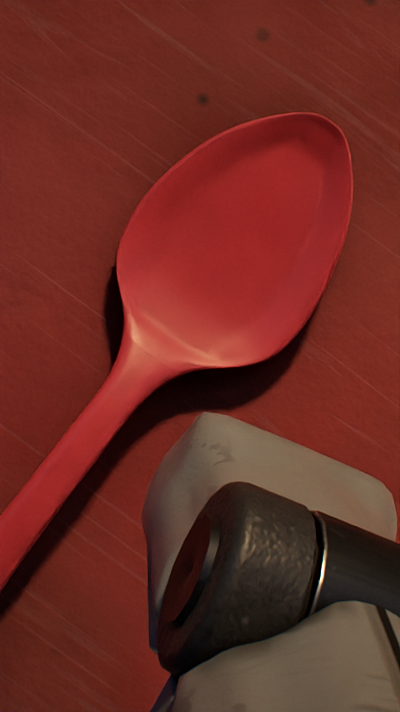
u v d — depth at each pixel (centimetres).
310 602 6.2
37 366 18.7
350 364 19.2
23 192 19.0
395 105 19.8
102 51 19.5
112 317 18.9
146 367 18.0
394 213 19.6
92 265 19.0
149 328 18.3
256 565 6.2
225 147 18.4
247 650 6.0
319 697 5.4
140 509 18.6
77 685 18.2
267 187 18.6
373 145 19.7
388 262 19.5
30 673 18.1
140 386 17.9
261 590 6.1
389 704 5.3
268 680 5.7
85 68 19.4
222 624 6.1
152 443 18.8
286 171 18.5
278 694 5.6
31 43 19.4
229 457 8.1
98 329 18.9
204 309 18.6
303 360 19.1
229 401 19.0
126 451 18.7
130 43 19.5
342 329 19.3
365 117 19.8
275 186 18.6
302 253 18.5
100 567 18.4
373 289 19.4
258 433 8.5
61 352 18.8
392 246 19.5
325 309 19.3
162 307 18.5
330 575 6.3
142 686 18.3
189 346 18.4
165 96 19.5
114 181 19.2
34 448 18.6
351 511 7.7
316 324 19.2
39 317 18.8
